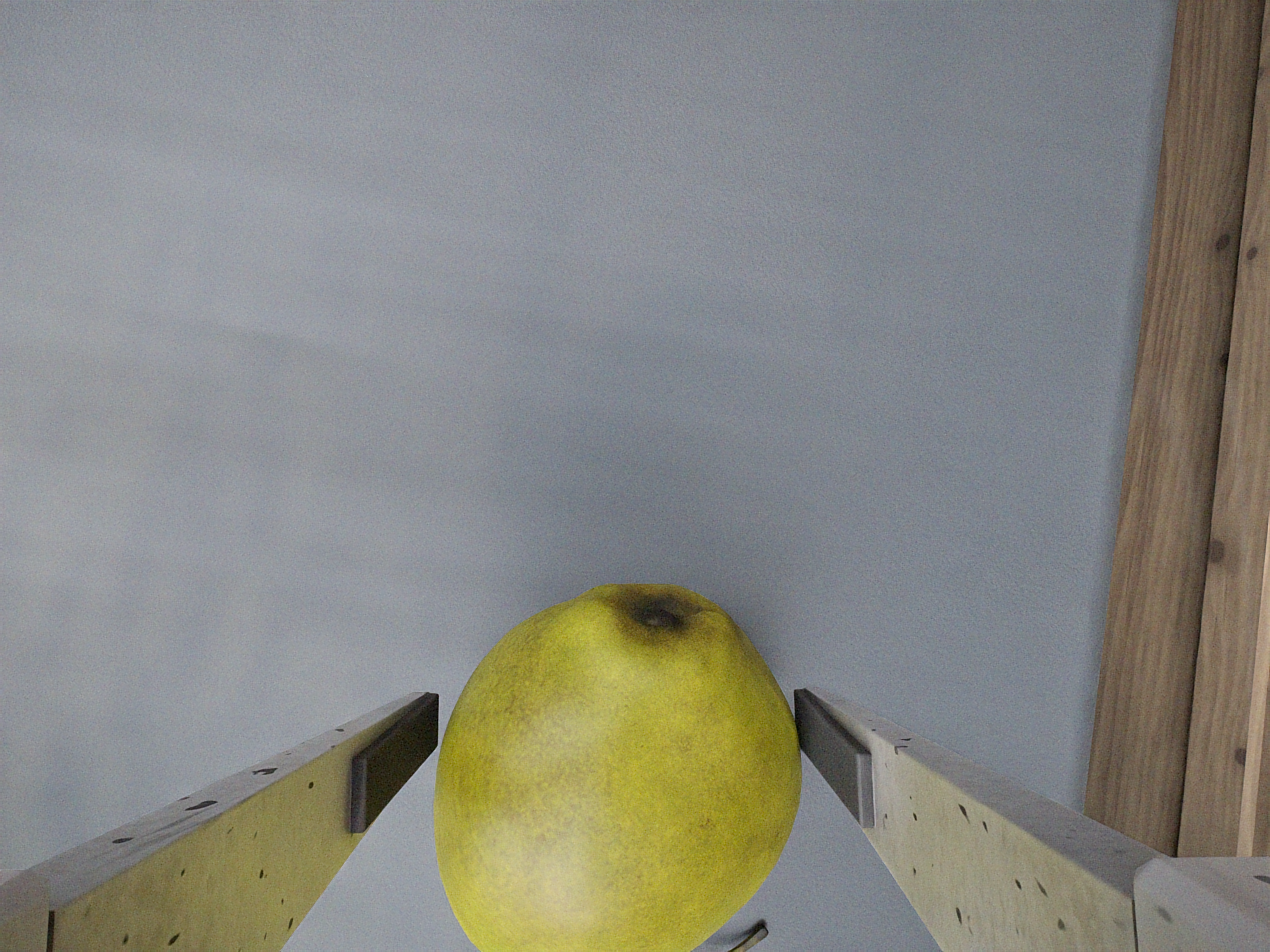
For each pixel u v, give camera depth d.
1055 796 0.145
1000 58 0.160
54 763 0.141
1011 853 0.052
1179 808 0.239
